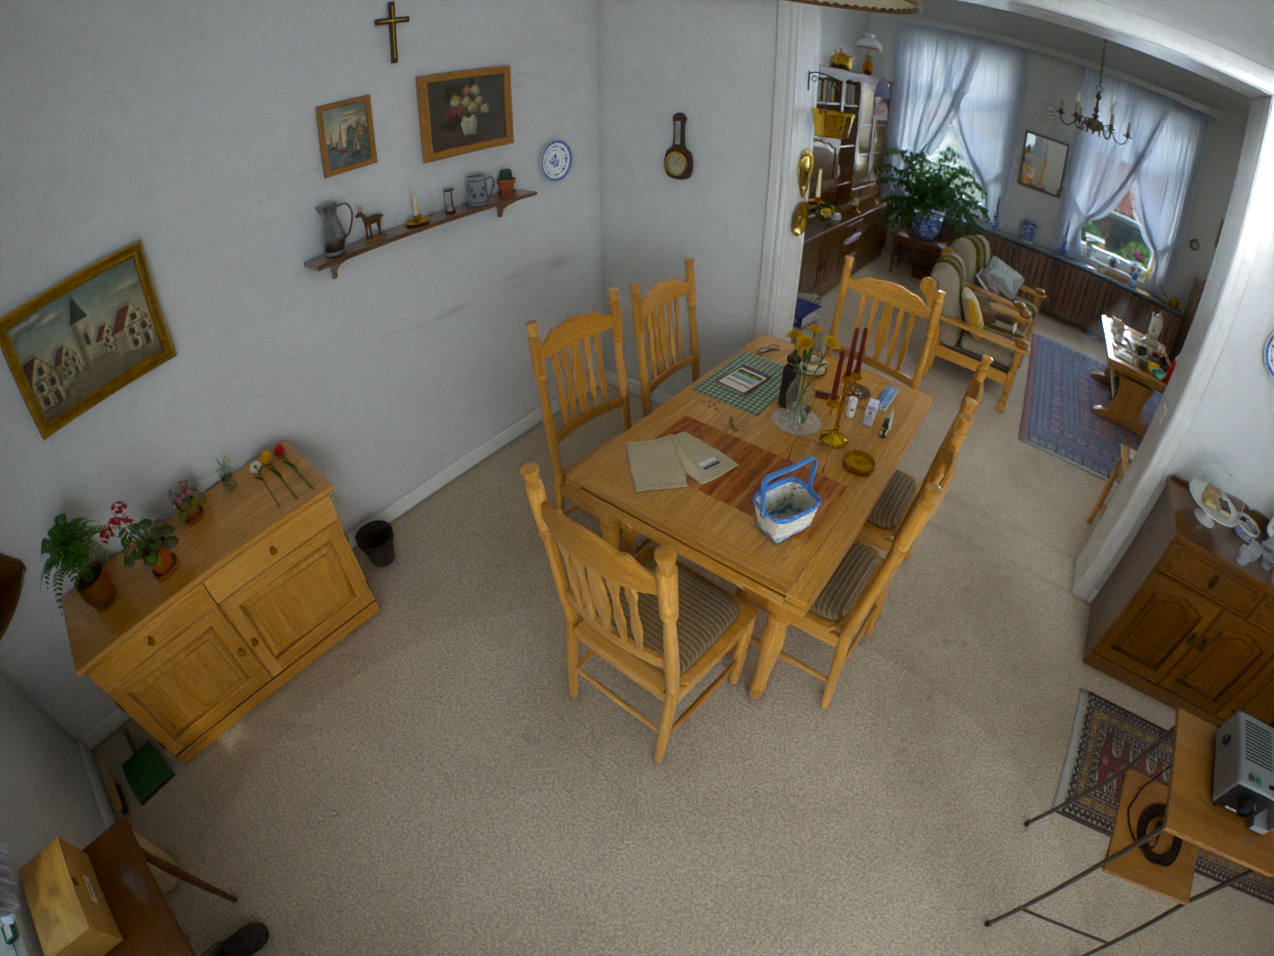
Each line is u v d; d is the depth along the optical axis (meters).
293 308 2.011
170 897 1.265
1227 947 0.874
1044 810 1.617
